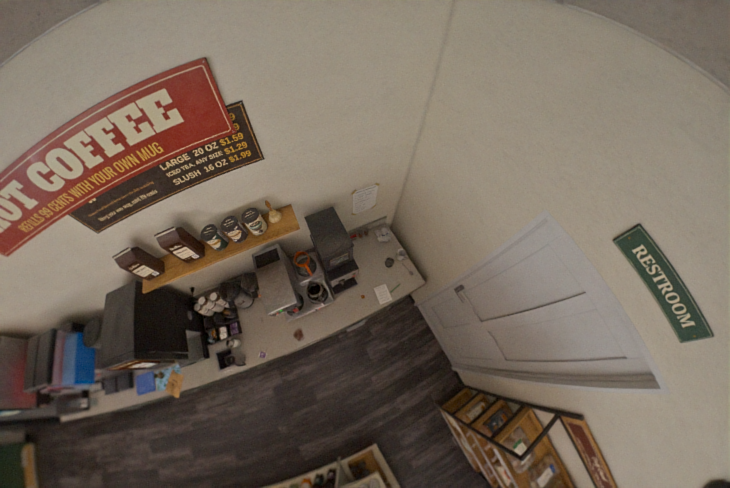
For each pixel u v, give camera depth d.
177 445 1.275
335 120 0.871
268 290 1.129
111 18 0.207
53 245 0.461
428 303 2.180
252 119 0.684
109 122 0.378
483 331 1.385
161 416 1.415
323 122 0.852
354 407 1.758
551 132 0.519
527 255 0.862
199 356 1.171
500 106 0.655
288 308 1.121
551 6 0.305
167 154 0.582
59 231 0.455
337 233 1.147
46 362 0.441
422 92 0.934
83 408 0.702
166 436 1.300
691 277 0.201
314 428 1.614
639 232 0.335
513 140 0.671
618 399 0.401
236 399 1.696
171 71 0.399
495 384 1.276
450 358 2.044
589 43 0.282
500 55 0.543
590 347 0.599
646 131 0.253
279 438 1.521
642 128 0.260
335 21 0.518
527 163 0.655
